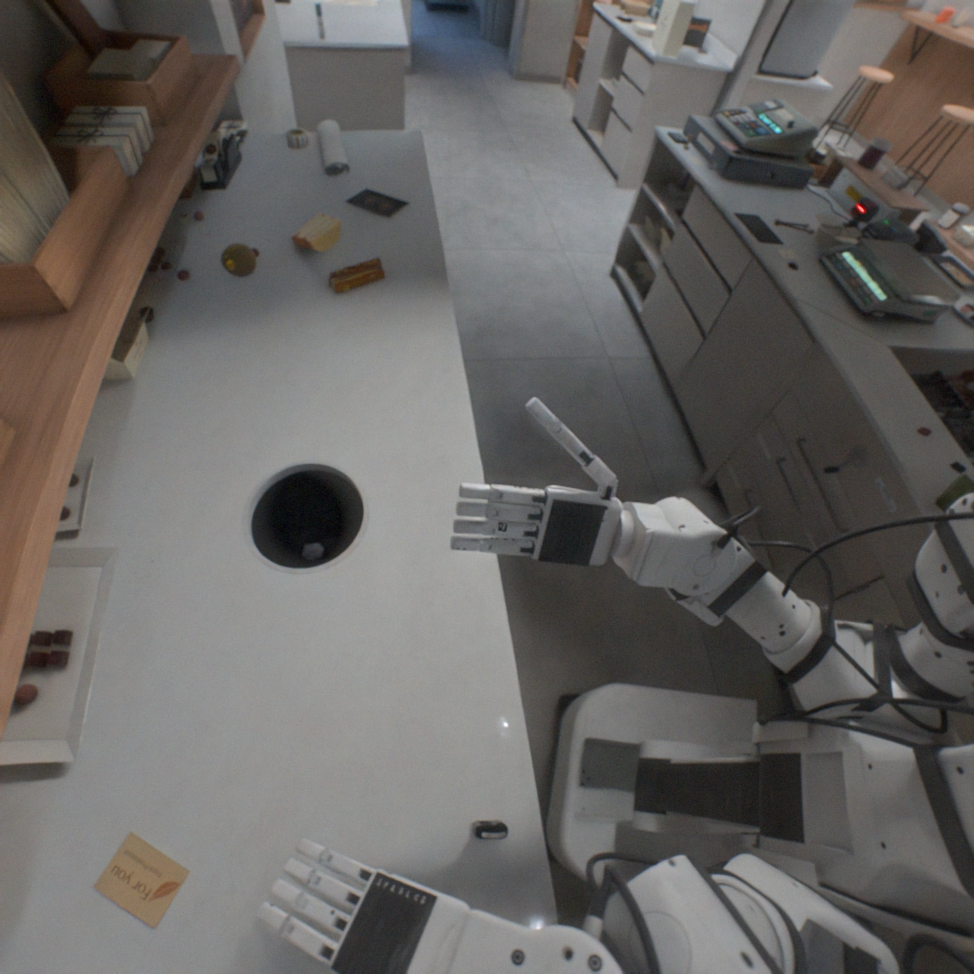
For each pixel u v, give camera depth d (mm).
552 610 1714
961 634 417
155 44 936
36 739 577
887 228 1519
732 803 680
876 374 1229
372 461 865
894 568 1114
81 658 637
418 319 1052
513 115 3842
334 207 1257
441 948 275
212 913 513
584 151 3583
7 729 577
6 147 526
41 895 503
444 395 953
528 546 529
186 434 854
